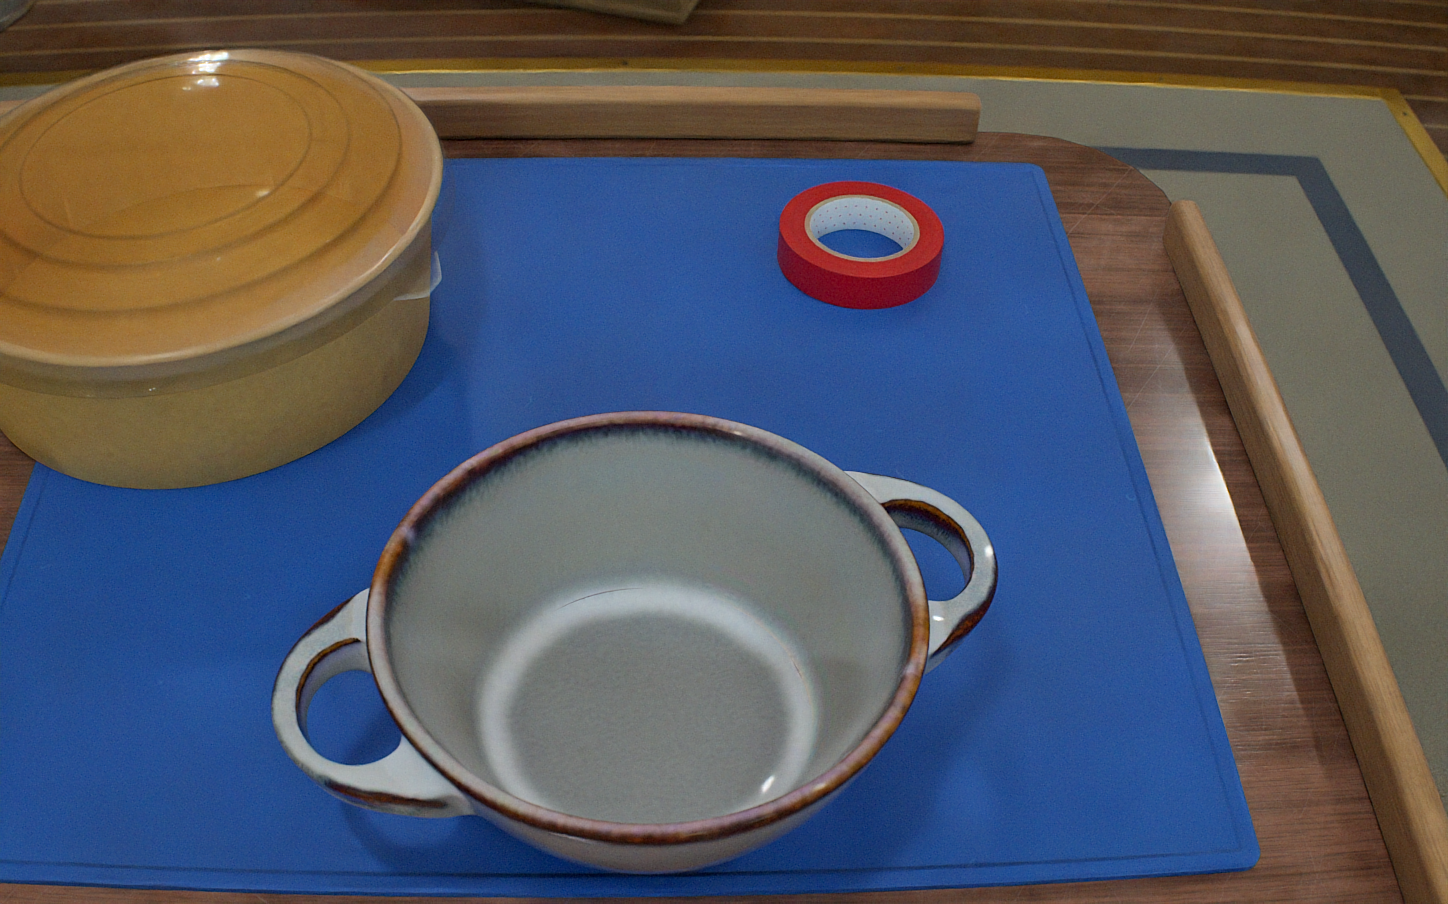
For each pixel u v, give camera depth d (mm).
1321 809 422
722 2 1774
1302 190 1538
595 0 1737
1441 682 1082
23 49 1674
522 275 578
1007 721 440
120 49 1673
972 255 598
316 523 485
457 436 515
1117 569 484
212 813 406
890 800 420
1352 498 1217
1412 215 1519
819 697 423
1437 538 1188
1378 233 1491
